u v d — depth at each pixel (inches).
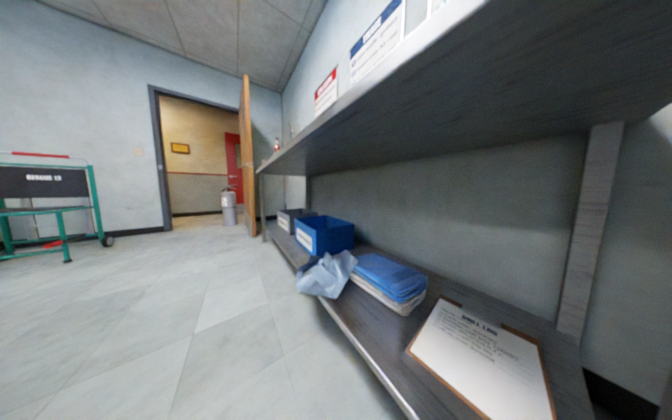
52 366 19.81
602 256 15.86
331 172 57.25
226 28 65.40
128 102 70.46
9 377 18.65
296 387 17.83
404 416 15.59
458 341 15.46
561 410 10.77
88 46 63.22
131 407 16.14
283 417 15.49
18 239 58.07
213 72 87.14
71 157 53.61
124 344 22.64
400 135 17.56
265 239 65.79
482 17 5.49
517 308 20.02
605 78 8.46
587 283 15.27
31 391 17.38
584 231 15.26
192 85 82.51
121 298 32.07
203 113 125.54
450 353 14.32
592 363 16.63
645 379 14.45
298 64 81.87
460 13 5.60
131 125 71.55
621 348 15.30
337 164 38.52
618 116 12.81
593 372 16.61
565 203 17.49
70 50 60.96
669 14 5.37
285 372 19.28
